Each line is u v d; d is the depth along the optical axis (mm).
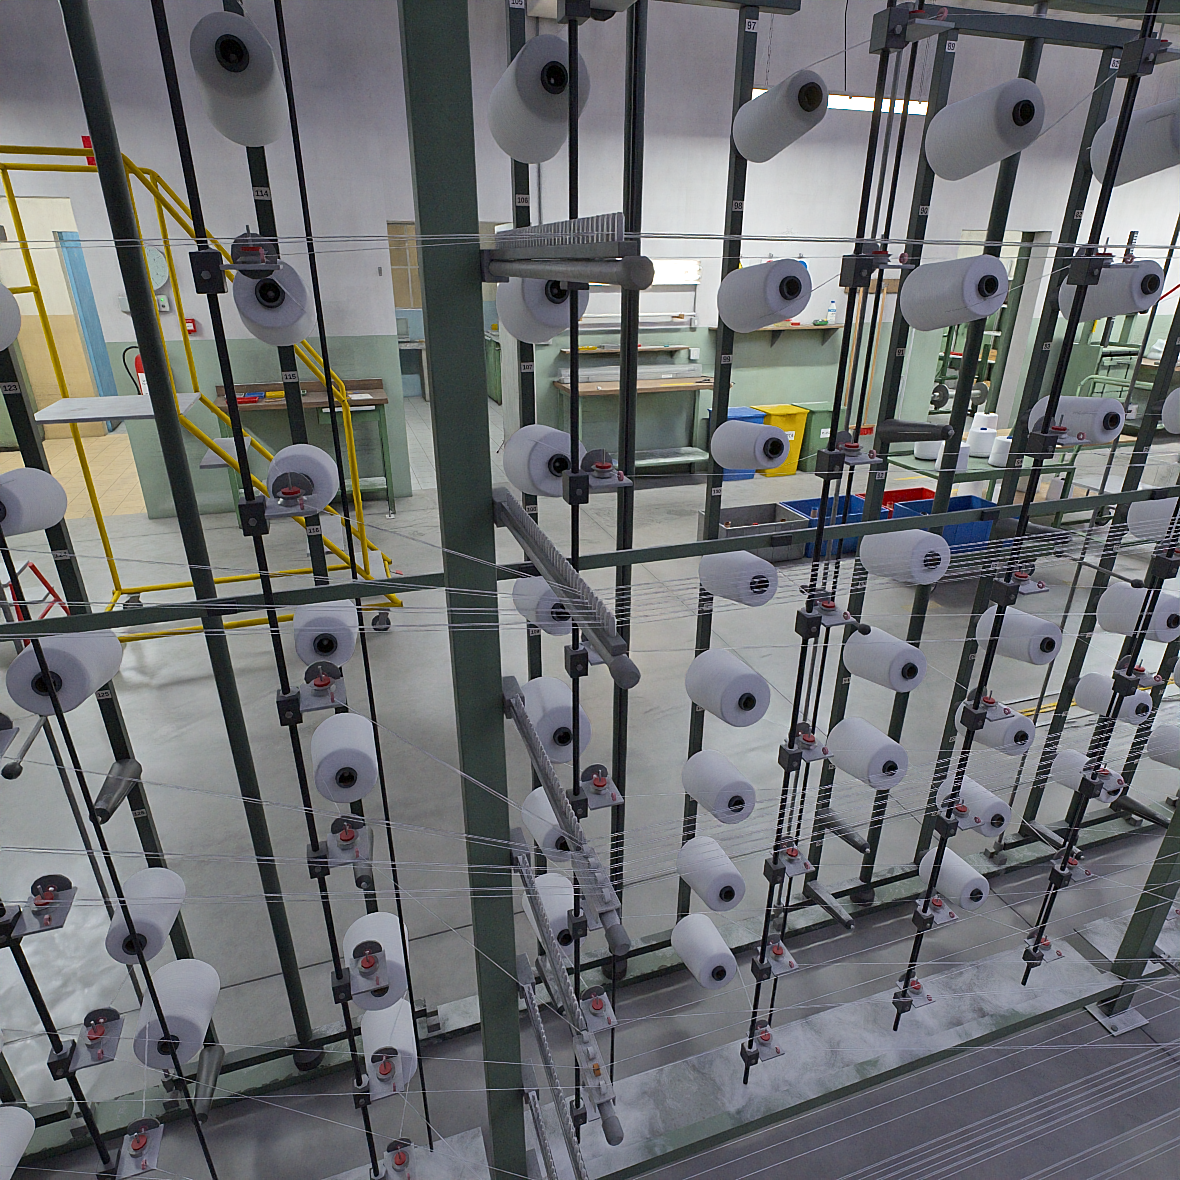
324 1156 1659
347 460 6047
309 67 4993
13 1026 1939
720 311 1353
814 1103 1649
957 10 1334
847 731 1858
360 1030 1833
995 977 1949
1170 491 1409
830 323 6801
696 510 5978
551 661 3715
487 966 1167
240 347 5499
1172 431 1828
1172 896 1800
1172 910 2017
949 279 1363
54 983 2055
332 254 5454
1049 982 1936
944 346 12132
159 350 1157
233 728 1427
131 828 2617
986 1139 1692
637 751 3033
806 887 2167
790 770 1326
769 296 1226
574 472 991
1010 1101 1769
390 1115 1738
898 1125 1720
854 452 1125
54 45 4562
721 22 5670
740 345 6735
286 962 1681
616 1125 752
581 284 889
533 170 5657
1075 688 2170
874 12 5991
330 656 1227
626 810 2706
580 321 6204
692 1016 1968
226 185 5098
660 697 3409
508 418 7431
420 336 10720
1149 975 1934
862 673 1751
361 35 5014
